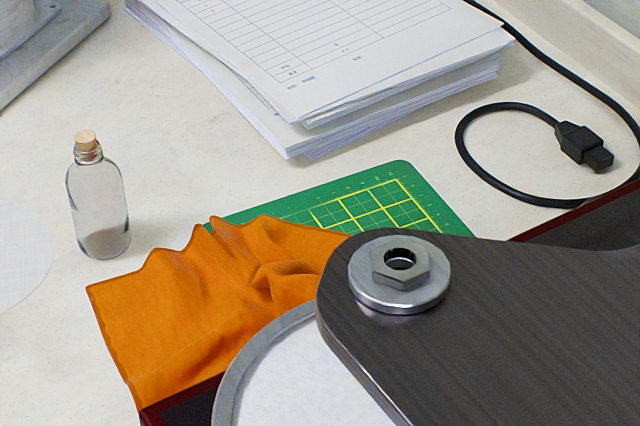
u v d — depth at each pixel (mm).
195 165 939
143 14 1087
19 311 821
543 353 404
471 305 422
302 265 807
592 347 406
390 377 397
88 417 749
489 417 384
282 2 1033
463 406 387
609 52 993
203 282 833
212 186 919
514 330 413
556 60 1041
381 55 968
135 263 855
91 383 771
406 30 995
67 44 1056
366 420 487
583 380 395
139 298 825
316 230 873
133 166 940
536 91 1006
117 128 978
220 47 981
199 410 522
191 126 978
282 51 975
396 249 432
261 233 850
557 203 888
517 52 1052
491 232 873
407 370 400
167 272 826
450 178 921
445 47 975
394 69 952
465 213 890
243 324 791
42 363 784
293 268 798
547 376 396
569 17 1024
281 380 504
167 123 982
